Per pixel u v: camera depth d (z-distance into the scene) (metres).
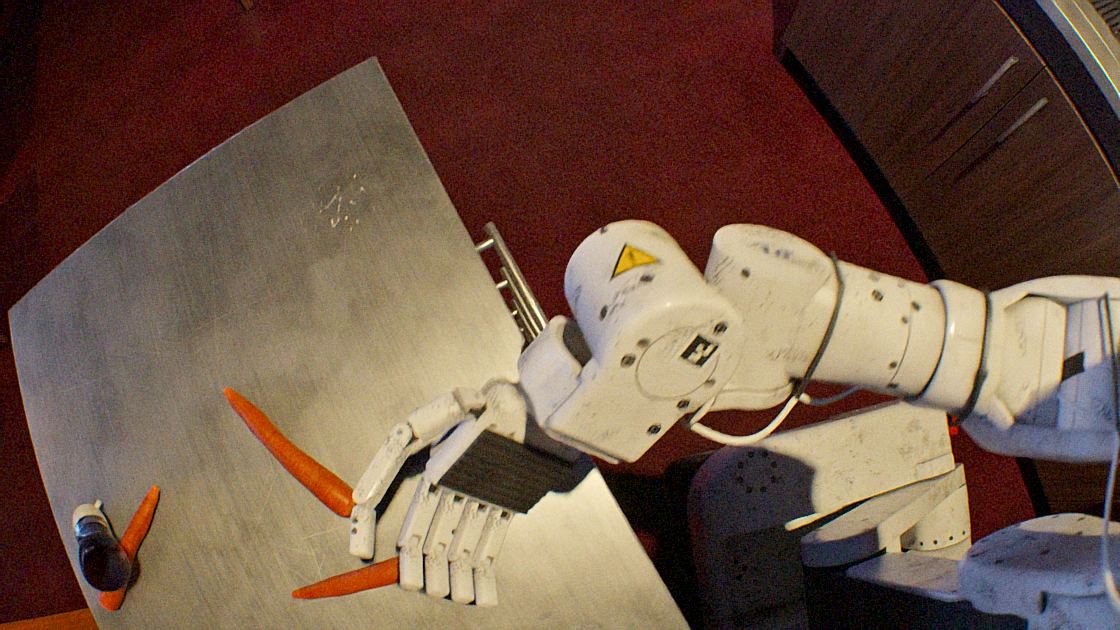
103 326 0.561
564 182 1.559
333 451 0.528
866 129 1.414
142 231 0.586
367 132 0.604
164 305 0.565
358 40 1.691
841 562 0.754
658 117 1.601
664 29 1.675
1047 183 0.906
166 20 1.772
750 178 1.554
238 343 0.553
